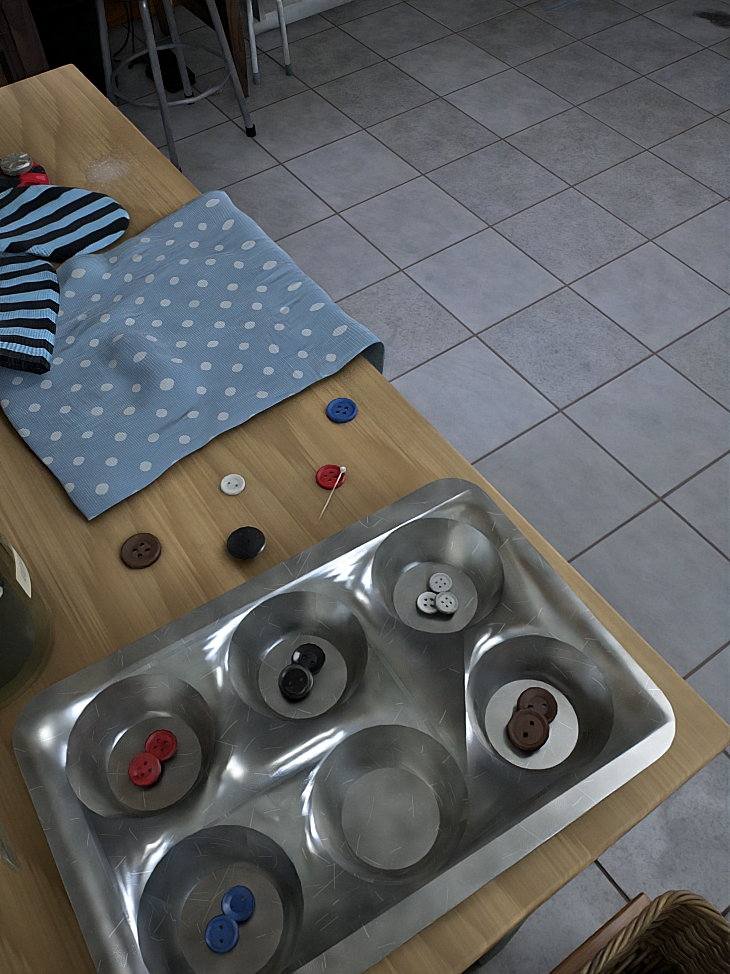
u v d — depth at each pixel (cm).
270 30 247.6
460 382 162.1
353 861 36.7
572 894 108.6
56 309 57.6
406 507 45.1
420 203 195.8
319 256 185.6
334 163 206.4
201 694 39.2
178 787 39.4
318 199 197.9
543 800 35.9
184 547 47.3
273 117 219.5
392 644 40.4
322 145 211.3
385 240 188.2
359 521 44.6
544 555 46.3
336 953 32.7
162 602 45.3
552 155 205.7
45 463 50.4
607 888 108.8
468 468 50.0
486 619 41.0
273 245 61.1
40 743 38.0
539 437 153.6
